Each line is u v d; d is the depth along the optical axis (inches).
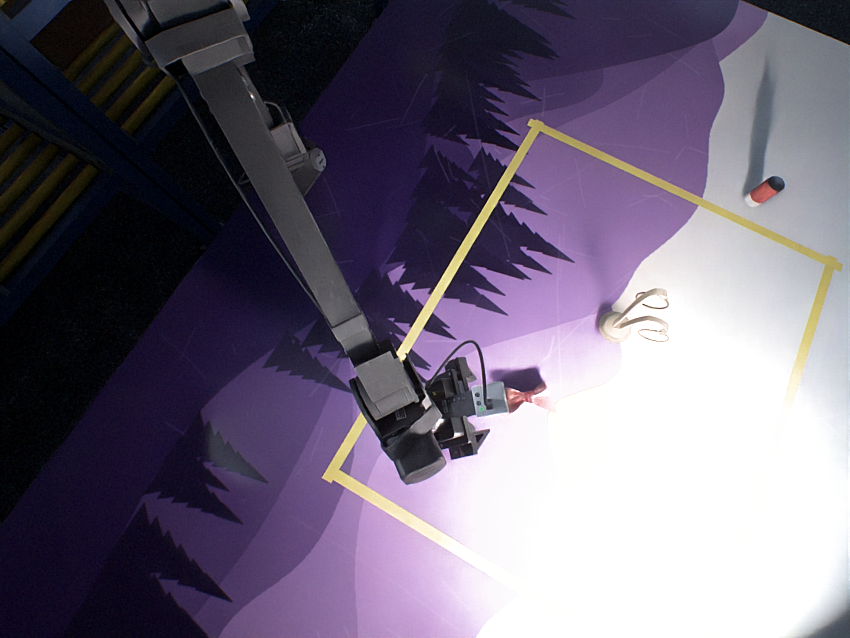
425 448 19.28
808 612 26.17
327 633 25.43
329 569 26.27
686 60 36.28
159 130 48.92
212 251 31.25
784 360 30.03
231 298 30.40
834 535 27.28
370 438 28.22
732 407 29.15
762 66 36.27
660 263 31.67
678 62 36.22
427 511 27.19
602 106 34.98
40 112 37.73
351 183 32.83
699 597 26.26
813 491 27.91
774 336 30.45
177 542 26.49
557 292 30.96
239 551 26.42
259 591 25.91
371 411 18.28
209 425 28.24
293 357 29.45
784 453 28.47
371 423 18.68
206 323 29.92
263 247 31.40
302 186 31.65
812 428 28.91
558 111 34.79
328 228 31.87
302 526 26.84
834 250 32.18
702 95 35.43
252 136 13.32
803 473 28.18
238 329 29.86
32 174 45.90
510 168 33.40
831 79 36.07
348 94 34.82
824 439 28.74
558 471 27.93
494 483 27.67
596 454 28.23
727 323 30.62
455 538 26.83
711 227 32.47
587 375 29.51
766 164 33.92
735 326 30.57
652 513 27.40
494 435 28.41
